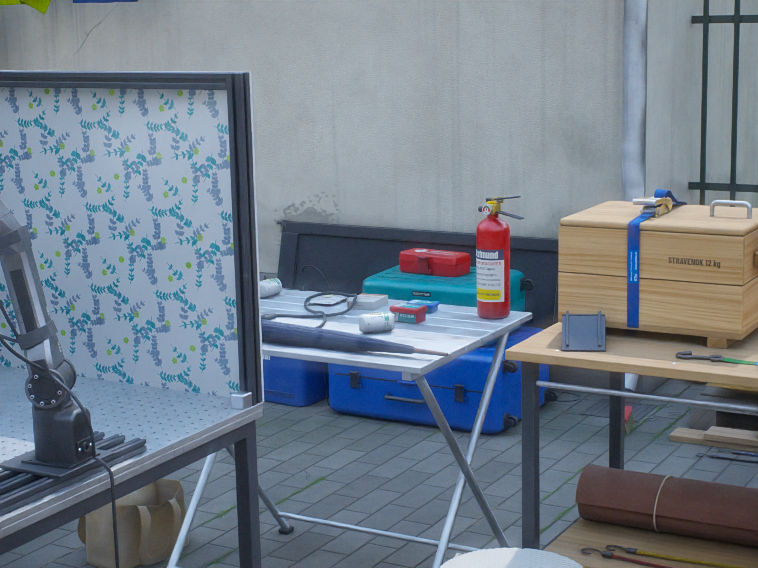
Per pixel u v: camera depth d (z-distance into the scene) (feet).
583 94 17.132
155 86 8.426
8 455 7.670
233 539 13.187
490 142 17.852
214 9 19.552
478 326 11.327
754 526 9.932
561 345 9.688
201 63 19.820
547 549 10.191
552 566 9.617
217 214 8.492
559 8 17.088
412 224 18.615
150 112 8.601
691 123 18.299
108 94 8.733
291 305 12.267
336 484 14.617
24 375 9.326
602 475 10.567
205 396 8.729
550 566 9.605
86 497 7.227
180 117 8.498
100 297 9.057
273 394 17.586
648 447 15.572
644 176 16.777
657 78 17.025
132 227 8.828
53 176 9.068
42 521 7.002
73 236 9.076
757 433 15.314
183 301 8.736
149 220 8.752
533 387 9.785
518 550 9.889
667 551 10.104
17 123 9.137
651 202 9.907
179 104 8.485
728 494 10.115
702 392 16.489
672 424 16.371
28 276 7.071
